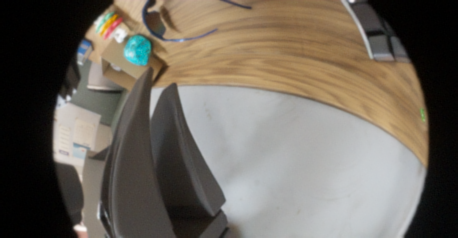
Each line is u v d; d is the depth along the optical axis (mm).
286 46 135
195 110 199
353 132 106
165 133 55
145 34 127
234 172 152
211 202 53
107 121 675
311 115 132
